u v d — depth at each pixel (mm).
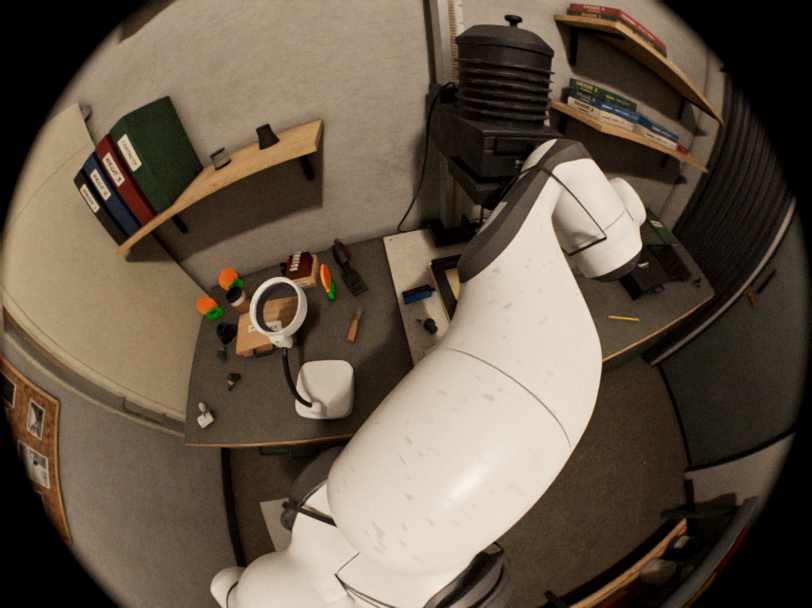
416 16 285
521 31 146
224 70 285
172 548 458
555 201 164
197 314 785
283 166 578
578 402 95
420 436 93
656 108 397
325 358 645
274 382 618
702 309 736
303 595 85
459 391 101
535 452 83
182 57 185
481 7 251
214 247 722
